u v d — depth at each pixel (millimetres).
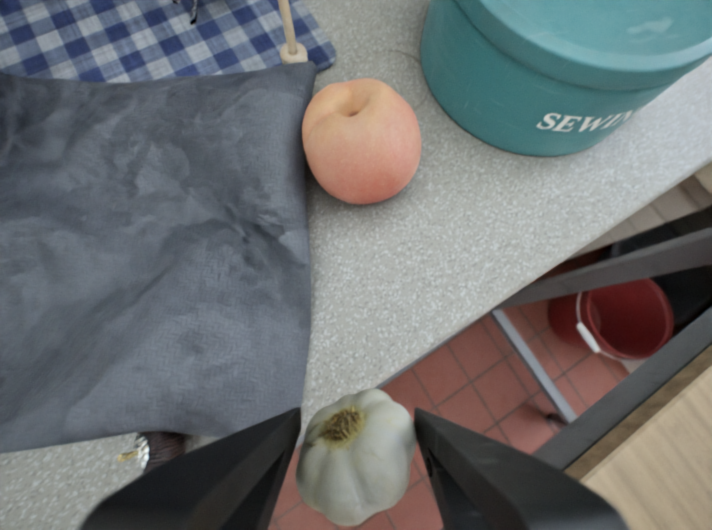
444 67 237
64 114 243
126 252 219
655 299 953
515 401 1069
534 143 243
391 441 113
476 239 240
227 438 93
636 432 179
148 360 176
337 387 210
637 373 228
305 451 119
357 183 186
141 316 188
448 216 243
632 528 167
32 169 229
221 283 206
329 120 176
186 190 233
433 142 258
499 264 236
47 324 206
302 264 208
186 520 57
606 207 251
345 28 282
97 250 216
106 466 194
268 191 203
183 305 194
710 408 183
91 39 263
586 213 249
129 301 195
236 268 214
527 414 1061
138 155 227
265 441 93
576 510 59
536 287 725
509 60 193
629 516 168
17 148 235
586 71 178
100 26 267
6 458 192
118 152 227
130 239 223
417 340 220
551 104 205
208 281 204
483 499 73
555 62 179
